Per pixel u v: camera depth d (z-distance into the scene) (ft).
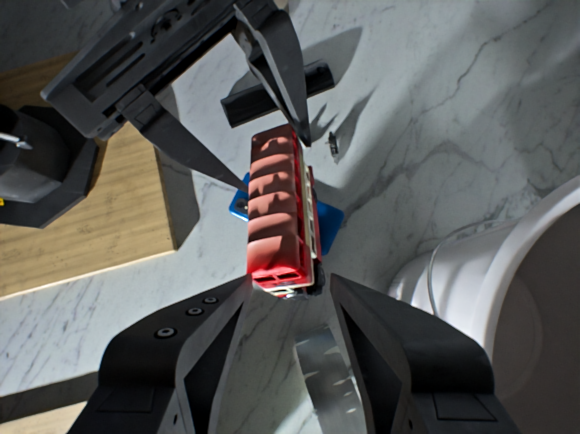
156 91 0.574
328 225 1.368
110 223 1.417
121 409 0.203
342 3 1.615
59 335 1.387
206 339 0.277
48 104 1.564
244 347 1.321
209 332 0.284
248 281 0.442
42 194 1.417
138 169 1.459
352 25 1.586
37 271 1.398
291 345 1.308
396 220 1.378
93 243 1.404
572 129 1.400
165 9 0.485
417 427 0.201
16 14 1.757
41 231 1.434
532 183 1.366
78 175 1.443
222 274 1.387
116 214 1.423
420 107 1.473
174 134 0.500
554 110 1.423
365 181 1.423
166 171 1.504
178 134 0.503
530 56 1.483
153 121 0.488
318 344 0.981
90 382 1.338
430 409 0.200
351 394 0.847
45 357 1.373
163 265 1.415
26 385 1.356
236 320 0.390
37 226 1.408
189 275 1.397
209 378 0.325
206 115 1.547
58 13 1.737
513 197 1.361
